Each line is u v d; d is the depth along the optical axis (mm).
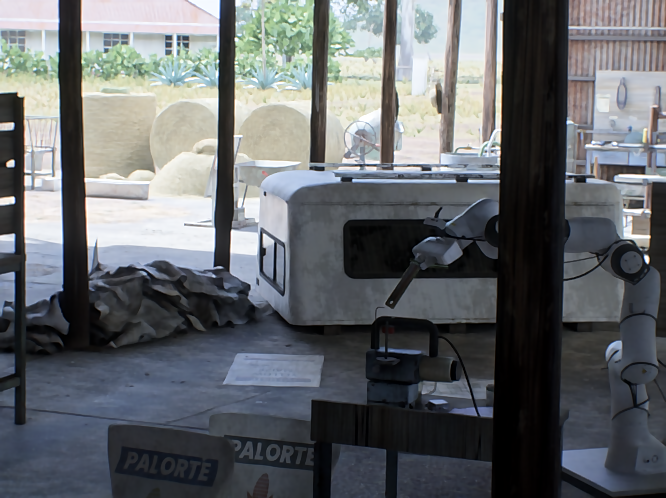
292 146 21589
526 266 3289
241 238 15960
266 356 9831
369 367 4605
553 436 3354
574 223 4831
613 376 4979
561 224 3308
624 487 4764
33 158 20786
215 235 11620
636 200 19950
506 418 3344
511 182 3287
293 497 4974
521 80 3253
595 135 19874
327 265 10611
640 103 19629
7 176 7755
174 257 14402
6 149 7731
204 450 4840
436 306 10733
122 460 4956
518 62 3254
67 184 9887
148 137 22988
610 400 8805
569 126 16007
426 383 9134
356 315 10619
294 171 11661
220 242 11602
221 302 10904
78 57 9826
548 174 3270
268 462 5060
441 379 4539
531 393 3324
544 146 3261
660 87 19519
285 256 10744
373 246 11746
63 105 9848
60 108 9870
